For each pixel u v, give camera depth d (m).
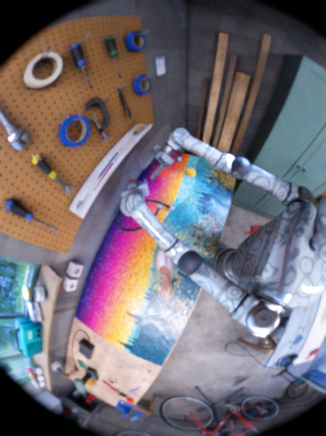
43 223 0.294
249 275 0.418
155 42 0.292
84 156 0.404
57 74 0.103
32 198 0.248
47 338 0.232
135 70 0.353
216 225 0.771
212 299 1.372
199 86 0.865
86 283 0.641
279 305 0.244
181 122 1.211
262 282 0.342
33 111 0.129
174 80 0.690
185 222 0.781
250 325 0.250
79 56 0.108
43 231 0.318
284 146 0.732
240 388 0.695
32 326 0.194
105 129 0.436
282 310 0.239
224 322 1.249
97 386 0.288
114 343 0.502
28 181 0.217
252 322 0.252
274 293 0.267
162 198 0.841
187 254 0.448
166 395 0.717
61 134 0.249
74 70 0.148
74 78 0.172
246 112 0.850
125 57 0.255
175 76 0.666
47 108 0.166
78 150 0.365
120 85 0.354
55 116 0.209
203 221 0.781
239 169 0.467
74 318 0.540
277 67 0.384
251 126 1.049
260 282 0.355
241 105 0.840
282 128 0.617
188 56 0.586
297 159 0.750
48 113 0.180
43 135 0.206
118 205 0.807
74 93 0.215
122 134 0.548
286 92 0.408
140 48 0.240
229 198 0.835
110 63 0.231
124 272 0.677
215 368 0.960
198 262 0.434
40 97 0.121
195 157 0.966
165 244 0.449
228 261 0.887
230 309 0.317
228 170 0.503
